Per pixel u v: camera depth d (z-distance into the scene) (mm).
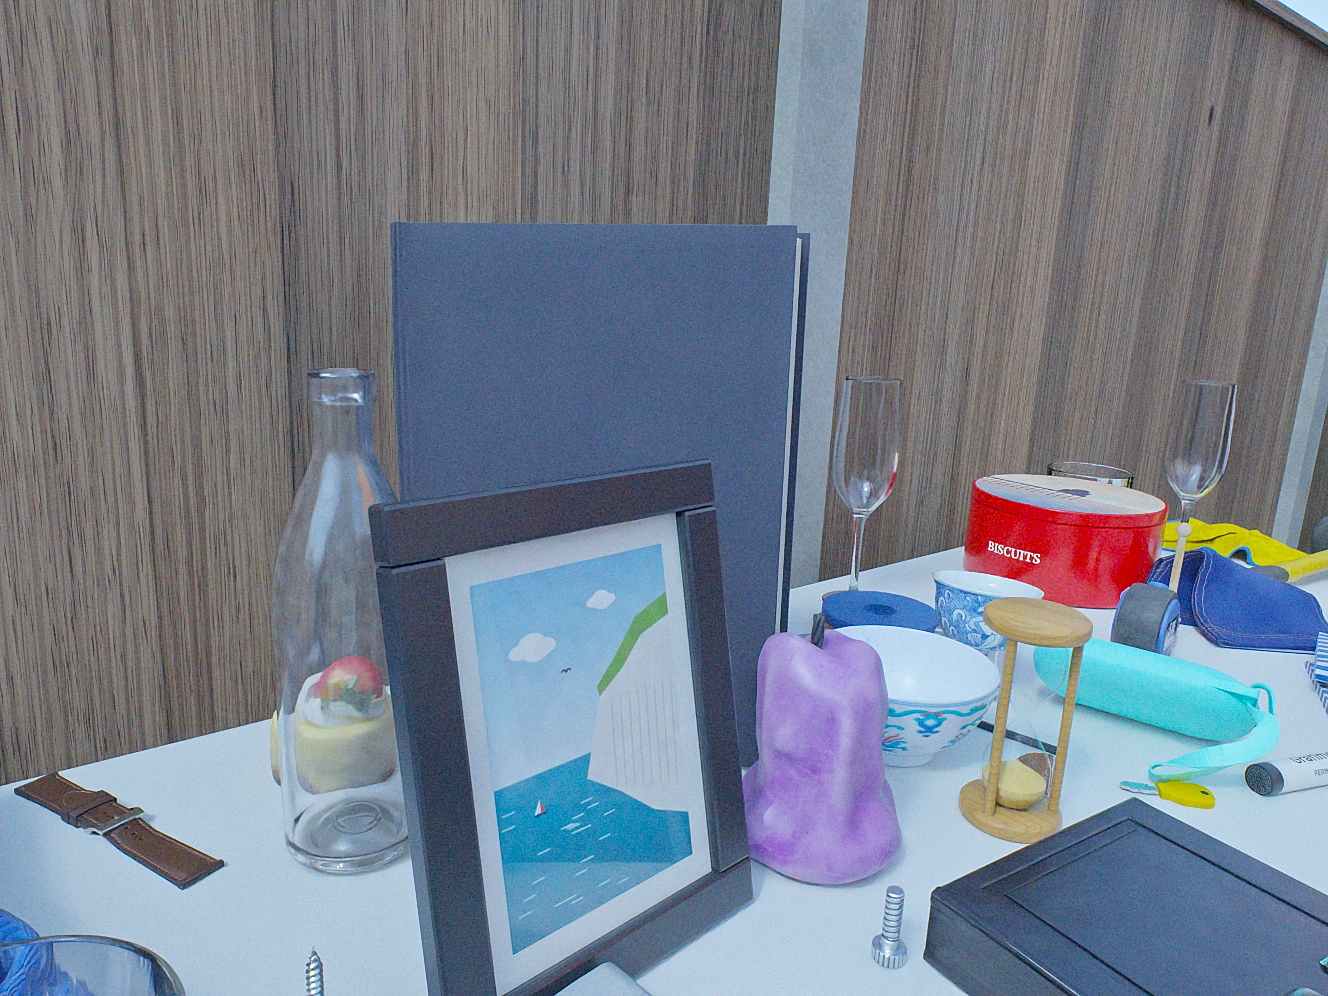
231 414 632
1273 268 1764
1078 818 522
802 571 1008
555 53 731
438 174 690
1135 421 1524
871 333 1048
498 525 339
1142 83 1316
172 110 574
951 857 480
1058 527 869
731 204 877
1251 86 1538
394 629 313
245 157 604
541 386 533
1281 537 2070
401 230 535
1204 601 834
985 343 1198
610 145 780
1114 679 601
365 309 676
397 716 320
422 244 533
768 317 491
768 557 520
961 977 386
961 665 610
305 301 649
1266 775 551
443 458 560
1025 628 471
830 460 1049
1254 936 375
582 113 757
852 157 925
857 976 393
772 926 422
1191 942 369
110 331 576
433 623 320
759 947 408
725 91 846
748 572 525
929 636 629
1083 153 1255
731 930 418
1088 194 1285
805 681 445
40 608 584
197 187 591
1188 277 1541
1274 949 368
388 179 667
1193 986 345
